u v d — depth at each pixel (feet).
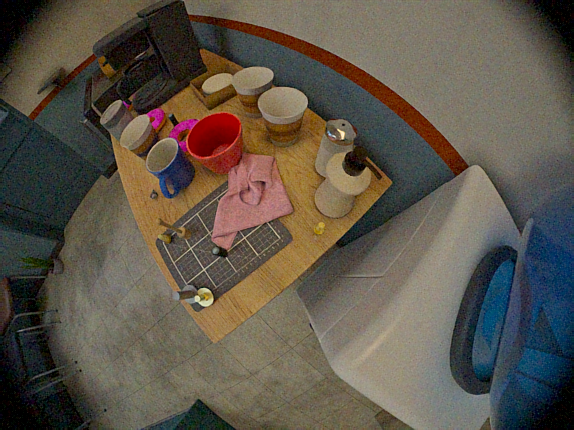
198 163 1.383
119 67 0.916
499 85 0.341
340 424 2.539
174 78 1.446
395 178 1.382
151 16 0.720
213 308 1.112
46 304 2.858
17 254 1.969
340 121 0.958
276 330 3.282
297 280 3.545
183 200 1.303
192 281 1.144
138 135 1.235
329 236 1.243
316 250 1.219
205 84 1.486
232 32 1.380
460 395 0.328
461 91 0.520
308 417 2.645
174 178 1.153
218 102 1.513
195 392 2.758
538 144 0.314
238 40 1.448
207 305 1.061
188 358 3.023
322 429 2.507
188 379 2.856
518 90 0.285
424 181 1.138
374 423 2.475
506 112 0.380
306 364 3.078
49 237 2.902
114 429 1.936
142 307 3.274
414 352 0.412
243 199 1.231
